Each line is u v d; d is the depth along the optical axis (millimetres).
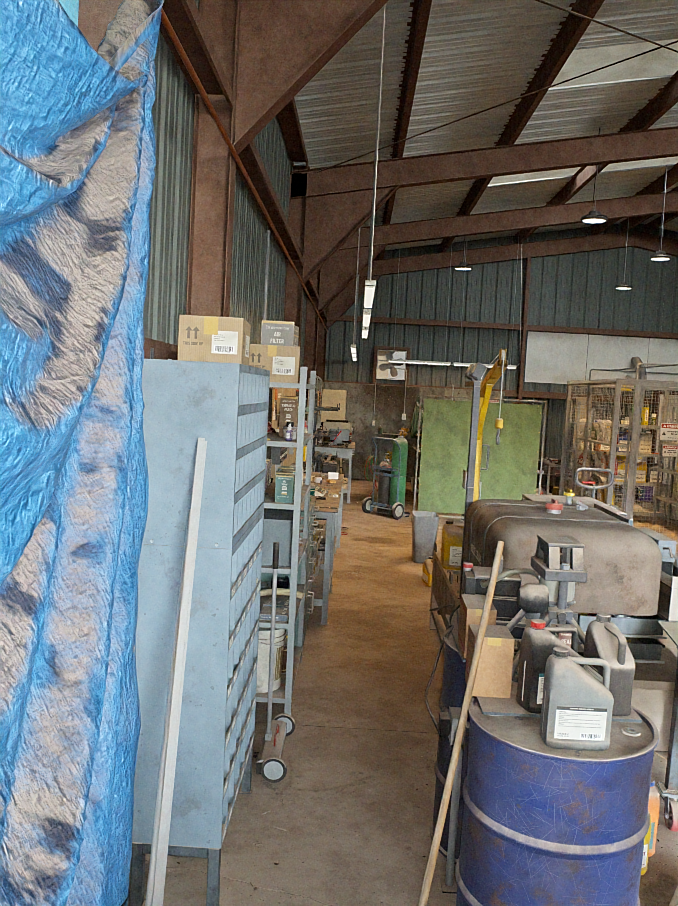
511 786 2202
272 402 6172
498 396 15554
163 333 3520
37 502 1482
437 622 5701
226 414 2485
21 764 1547
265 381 3211
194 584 2533
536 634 2372
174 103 3473
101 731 1989
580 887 2149
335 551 8605
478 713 2432
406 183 8693
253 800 3383
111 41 1936
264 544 4274
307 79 3939
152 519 2519
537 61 6849
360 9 3869
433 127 8362
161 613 2544
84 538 1811
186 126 3724
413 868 2947
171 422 2492
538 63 6894
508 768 2209
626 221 15098
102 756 1984
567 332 15441
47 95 1519
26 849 1491
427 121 8147
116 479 1882
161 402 2488
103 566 1809
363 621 6136
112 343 1977
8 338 1180
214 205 3967
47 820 1550
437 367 15755
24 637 1536
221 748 2576
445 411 10812
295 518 4190
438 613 6037
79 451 1873
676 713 3269
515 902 2203
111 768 2003
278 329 4505
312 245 8847
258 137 6114
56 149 1705
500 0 5646
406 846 3092
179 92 3609
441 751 3099
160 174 3346
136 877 2622
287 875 2864
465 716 2410
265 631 4287
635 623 3577
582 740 2195
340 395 14685
